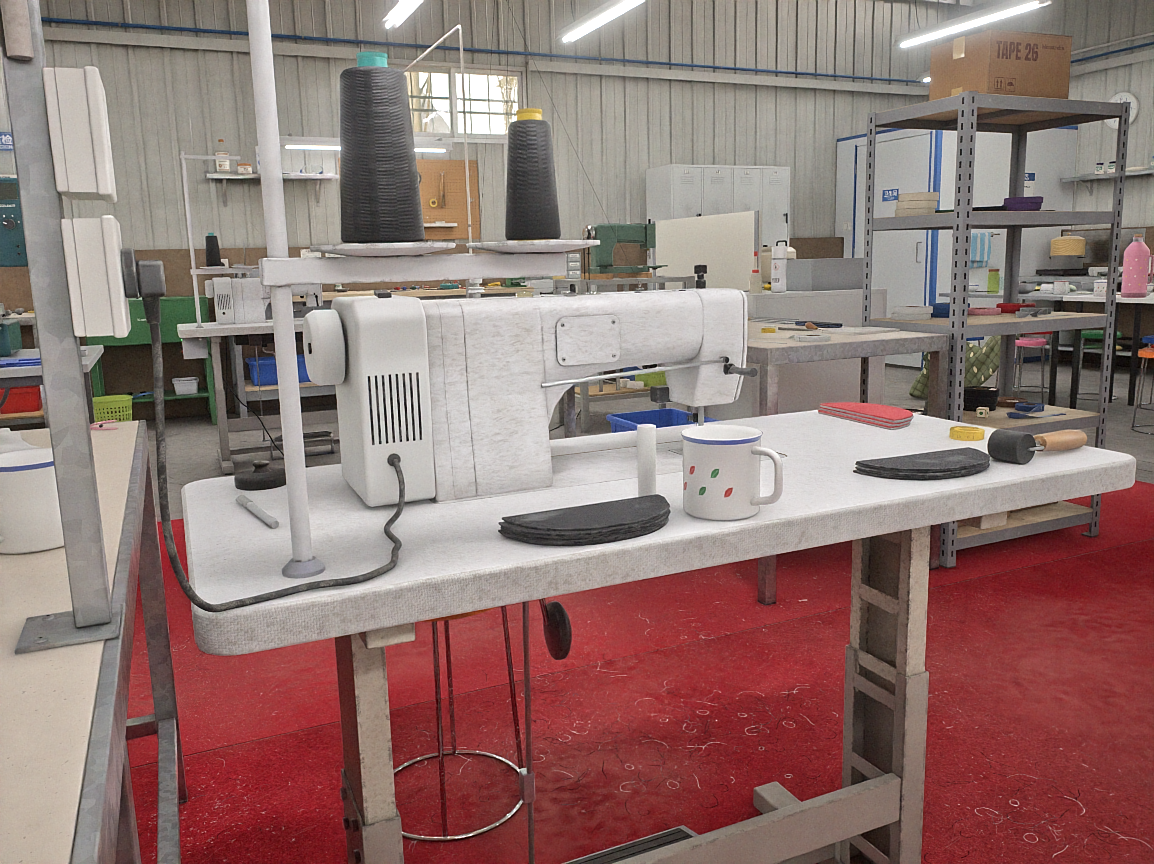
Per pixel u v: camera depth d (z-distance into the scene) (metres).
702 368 1.255
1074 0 8.185
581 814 1.730
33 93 0.634
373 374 1.032
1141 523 3.445
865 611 1.437
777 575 2.993
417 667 2.381
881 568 1.401
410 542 0.938
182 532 3.671
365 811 1.009
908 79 8.968
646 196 7.829
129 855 0.617
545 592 0.877
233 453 4.932
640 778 1.845
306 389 6.317
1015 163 3.465
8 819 0.462
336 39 6.694
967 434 1.361
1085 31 8.109
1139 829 1.640
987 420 3.170
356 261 0.824
